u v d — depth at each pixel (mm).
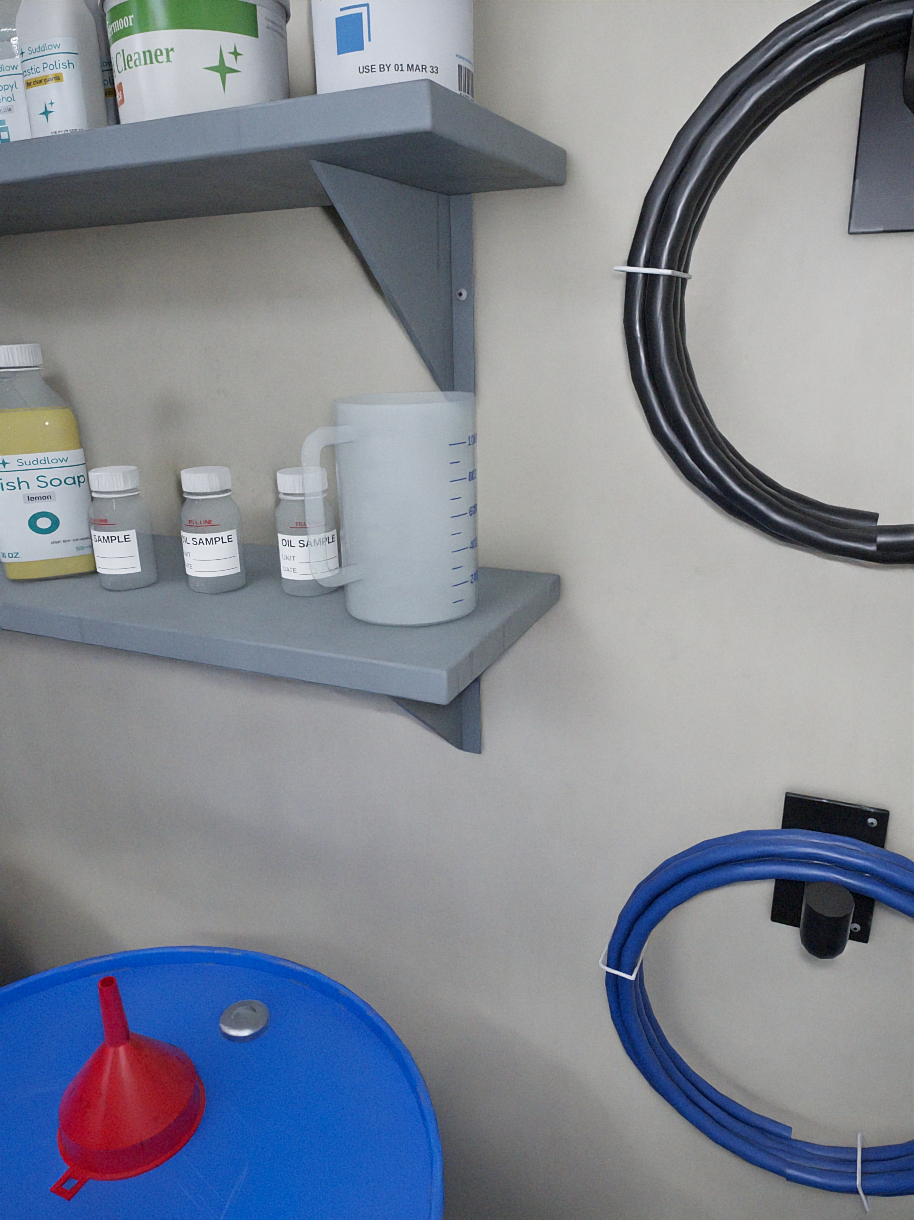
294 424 824
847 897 593
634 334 592
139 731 1047
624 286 664
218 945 1110
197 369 850
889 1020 758
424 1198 696
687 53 599
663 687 751
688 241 576
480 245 699
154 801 1075
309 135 480
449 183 632
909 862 647
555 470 731
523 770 836
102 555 723
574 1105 942
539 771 829
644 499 708
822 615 678
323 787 950
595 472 718
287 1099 789
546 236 676
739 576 695
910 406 609
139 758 1062
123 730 1058
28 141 559
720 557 697
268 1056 836
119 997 731
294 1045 849
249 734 972
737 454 623
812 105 579
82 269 871
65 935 1247
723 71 594
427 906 941
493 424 741
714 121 532
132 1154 717
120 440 919
